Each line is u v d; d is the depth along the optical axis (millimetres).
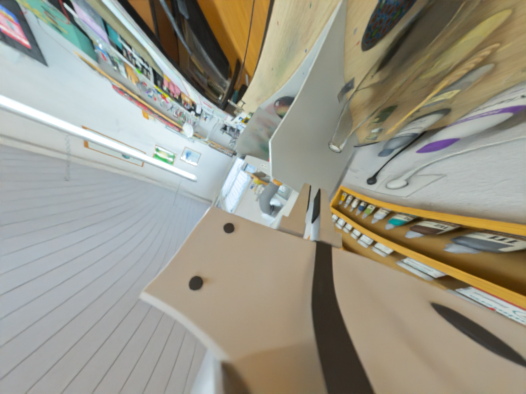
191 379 724
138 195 1683
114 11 1281
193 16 1471
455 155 395
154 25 1331
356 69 349
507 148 370
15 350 712
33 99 1687
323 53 315
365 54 330
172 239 1376
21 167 1497
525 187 343
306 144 428
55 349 712
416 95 362
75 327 746
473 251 312
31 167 1530
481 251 331
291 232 73
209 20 1446
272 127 881
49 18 1505
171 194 2285
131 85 1729
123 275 897
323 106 379
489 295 296
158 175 2238
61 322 754
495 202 346
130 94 1662
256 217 1250
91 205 1295
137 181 1982
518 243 300
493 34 304
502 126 387
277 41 390
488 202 349
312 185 533
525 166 353
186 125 1668
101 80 1687
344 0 301
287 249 57
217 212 70
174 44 1555
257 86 575
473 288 306
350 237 493
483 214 346
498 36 305
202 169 2628
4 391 667
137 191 1751
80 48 1550
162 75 1534
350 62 344
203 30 1493
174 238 1413
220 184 2830
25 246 962
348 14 310
